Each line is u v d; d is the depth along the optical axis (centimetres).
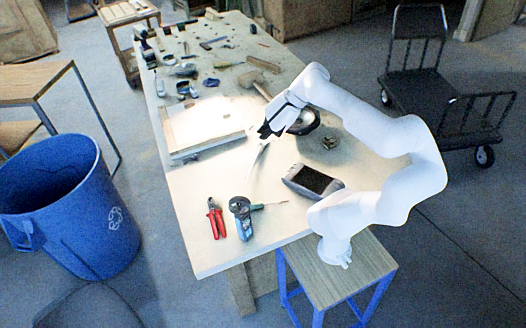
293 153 139.6
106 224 170.6
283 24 400.5
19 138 228.8
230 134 145.7
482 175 234.3
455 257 187.6
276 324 167.8
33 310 177.5
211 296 181.5
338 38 428.5
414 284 177.9
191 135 150.4
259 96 174.1
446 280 177.5
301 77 91.2
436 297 170.9
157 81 174.2
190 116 161.7
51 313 128.6
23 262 202.3
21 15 419.6
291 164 134.8
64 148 181.8
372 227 164.5
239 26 253.5
